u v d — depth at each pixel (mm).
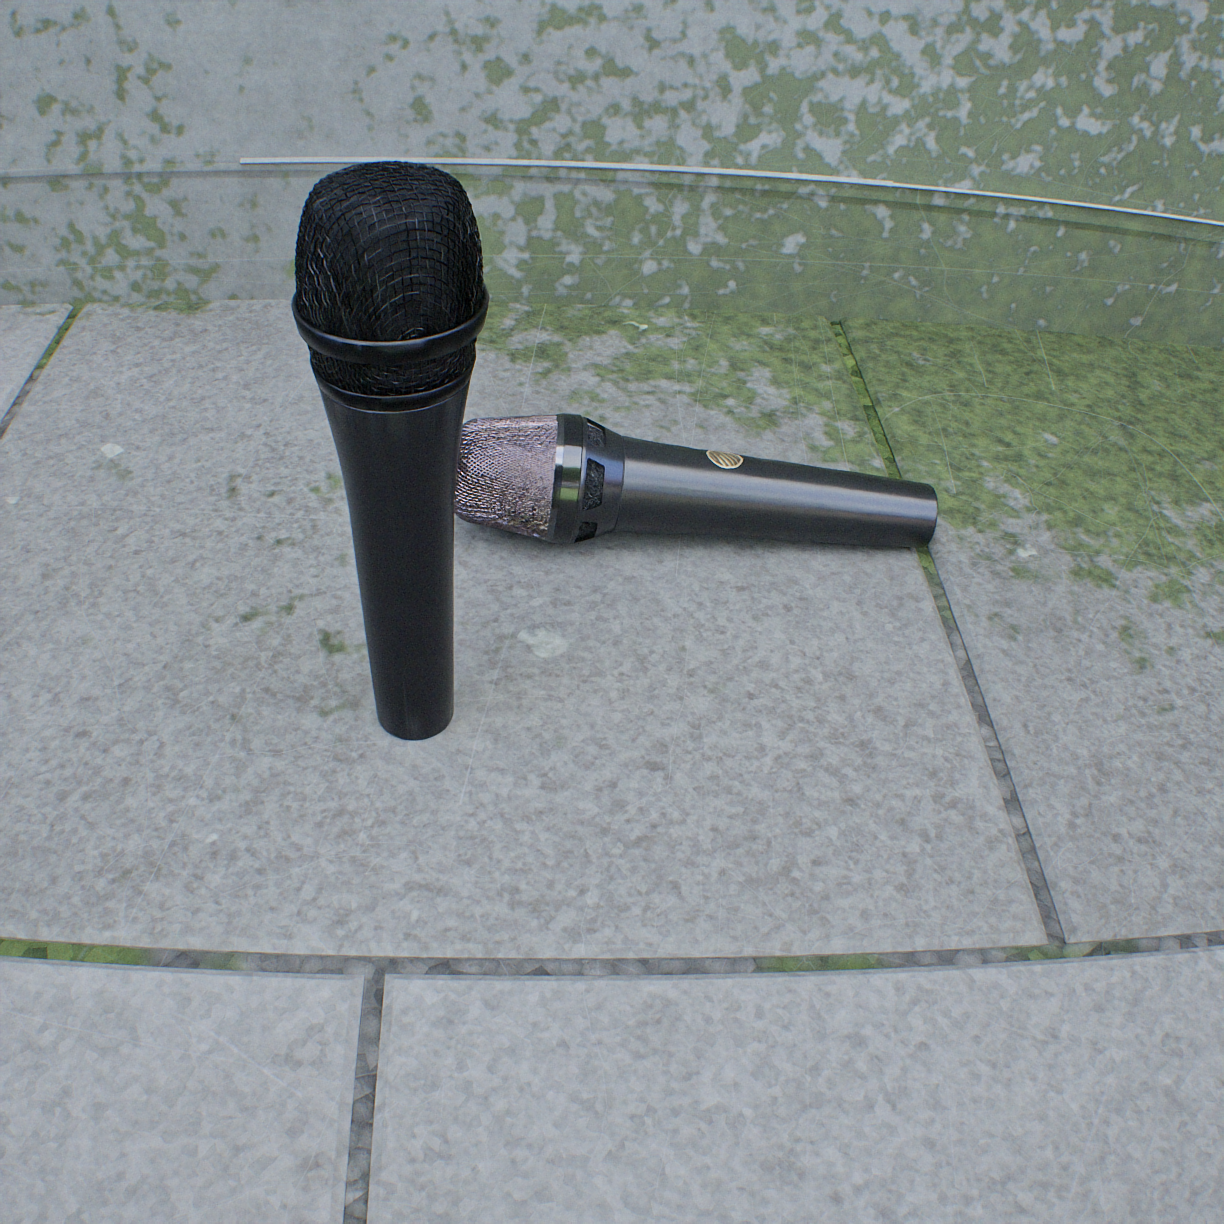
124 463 494
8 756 371
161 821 357
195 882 342
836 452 533
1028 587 471
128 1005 310
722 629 441
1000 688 427
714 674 423
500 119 554
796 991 329
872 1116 301
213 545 457
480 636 429
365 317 278
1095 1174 288
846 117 560
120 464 494
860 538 470
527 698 408
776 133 565
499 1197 279
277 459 502
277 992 318
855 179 581
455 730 395
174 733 384
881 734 406
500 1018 317
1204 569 489
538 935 338
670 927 343
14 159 545
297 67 530
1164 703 426
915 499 468
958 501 512
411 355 285
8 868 338
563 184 578
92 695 394
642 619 442
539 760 388
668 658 427
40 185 555
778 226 597
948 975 335
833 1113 301
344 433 309
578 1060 309
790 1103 303
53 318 588
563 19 523
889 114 559
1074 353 625
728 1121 298
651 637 435
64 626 418
